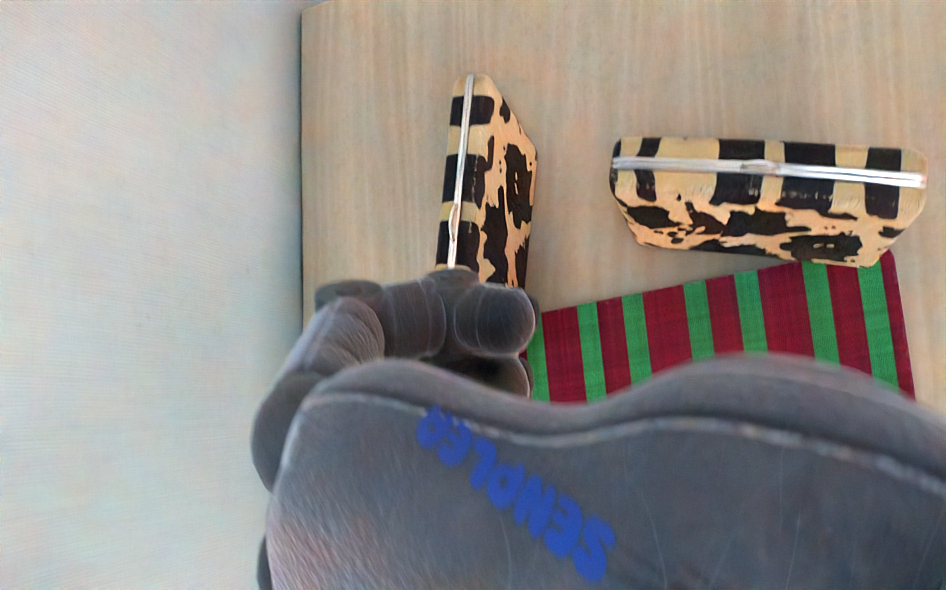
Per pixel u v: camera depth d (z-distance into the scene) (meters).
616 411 0.069
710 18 0.336
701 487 0.058
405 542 0.076
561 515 0.066
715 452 0.059
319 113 0.438
